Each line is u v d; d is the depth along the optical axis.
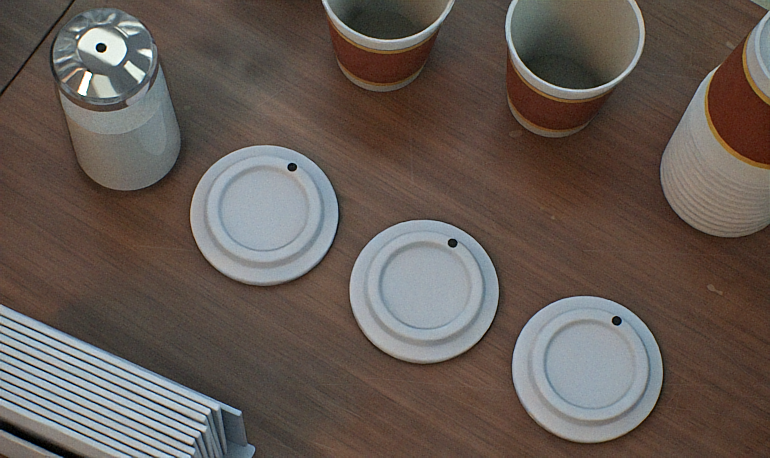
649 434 0.939
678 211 0.978
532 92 0.930
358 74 0.976
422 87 1.000
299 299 0.956
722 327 0.960
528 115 0.969
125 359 0.941
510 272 0.966
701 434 0.940
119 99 0.855
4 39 1.000
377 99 0.997
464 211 0.976
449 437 0.934
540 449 0.934
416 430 0.934
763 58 0.821
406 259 0.954
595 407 0.931
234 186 0.964
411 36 0.911
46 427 0.807
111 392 0.810
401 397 0.940
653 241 0.975
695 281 0.968
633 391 0.930
